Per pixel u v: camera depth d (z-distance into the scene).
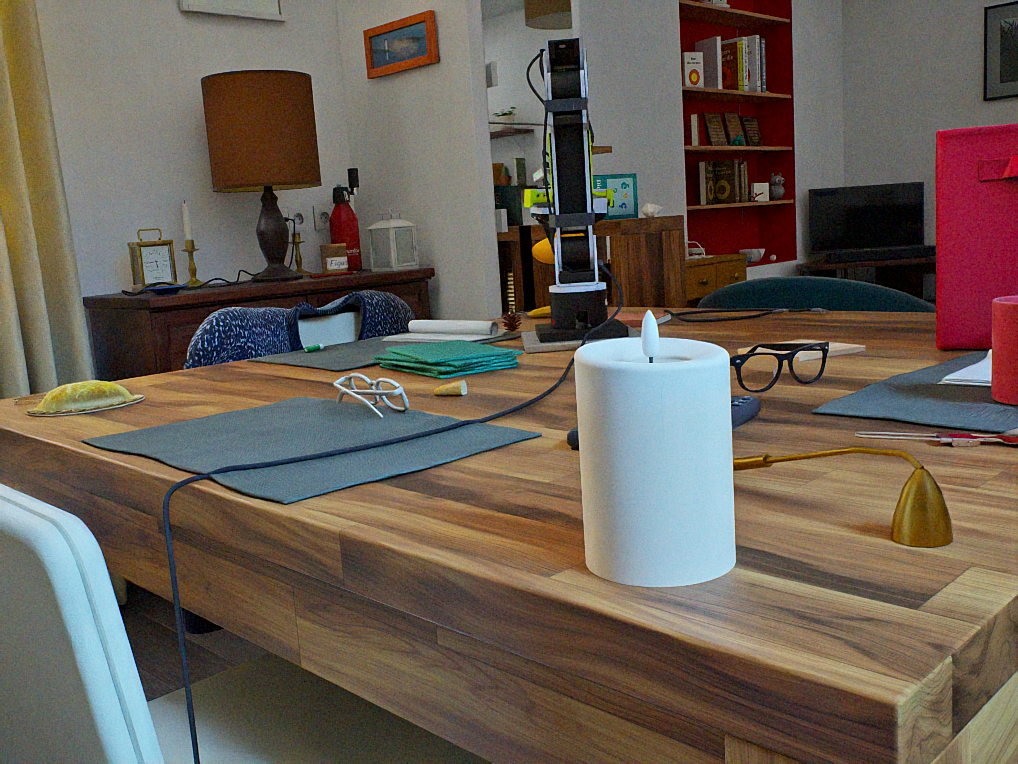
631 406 0.527
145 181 2.819
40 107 2.378
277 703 1.047
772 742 0.449
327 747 0.950
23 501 0.651
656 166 4.520
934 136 5.411
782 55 5.353
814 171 5.563
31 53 2.359
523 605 0.557
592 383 0.541
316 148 2.818
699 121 5.141
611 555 0.550
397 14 3.024
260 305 2.627
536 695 0.570
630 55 4.334
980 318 1.245
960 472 0.720
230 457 0.926
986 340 1.247
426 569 0.617
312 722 1.001
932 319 1.598
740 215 5.479
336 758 0.929
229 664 2.241
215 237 2.984
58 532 0.592
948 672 0.438
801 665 0.438
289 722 1.004
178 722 1.020
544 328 1.607
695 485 0.533
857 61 5.650
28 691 0.710
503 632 0.573
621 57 4.291
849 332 1.511
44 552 0.584
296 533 0.725
